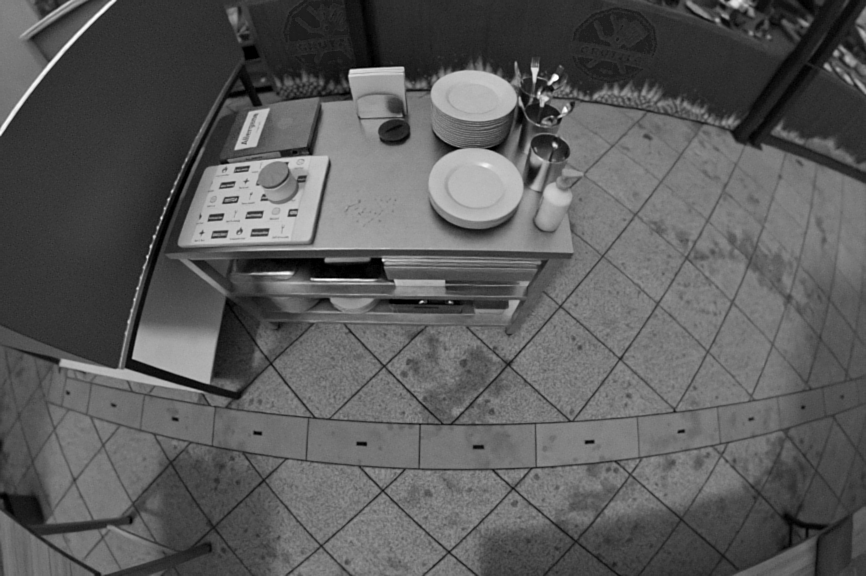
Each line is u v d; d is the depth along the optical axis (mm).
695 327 1746
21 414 1432
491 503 1446
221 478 1443
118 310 835
